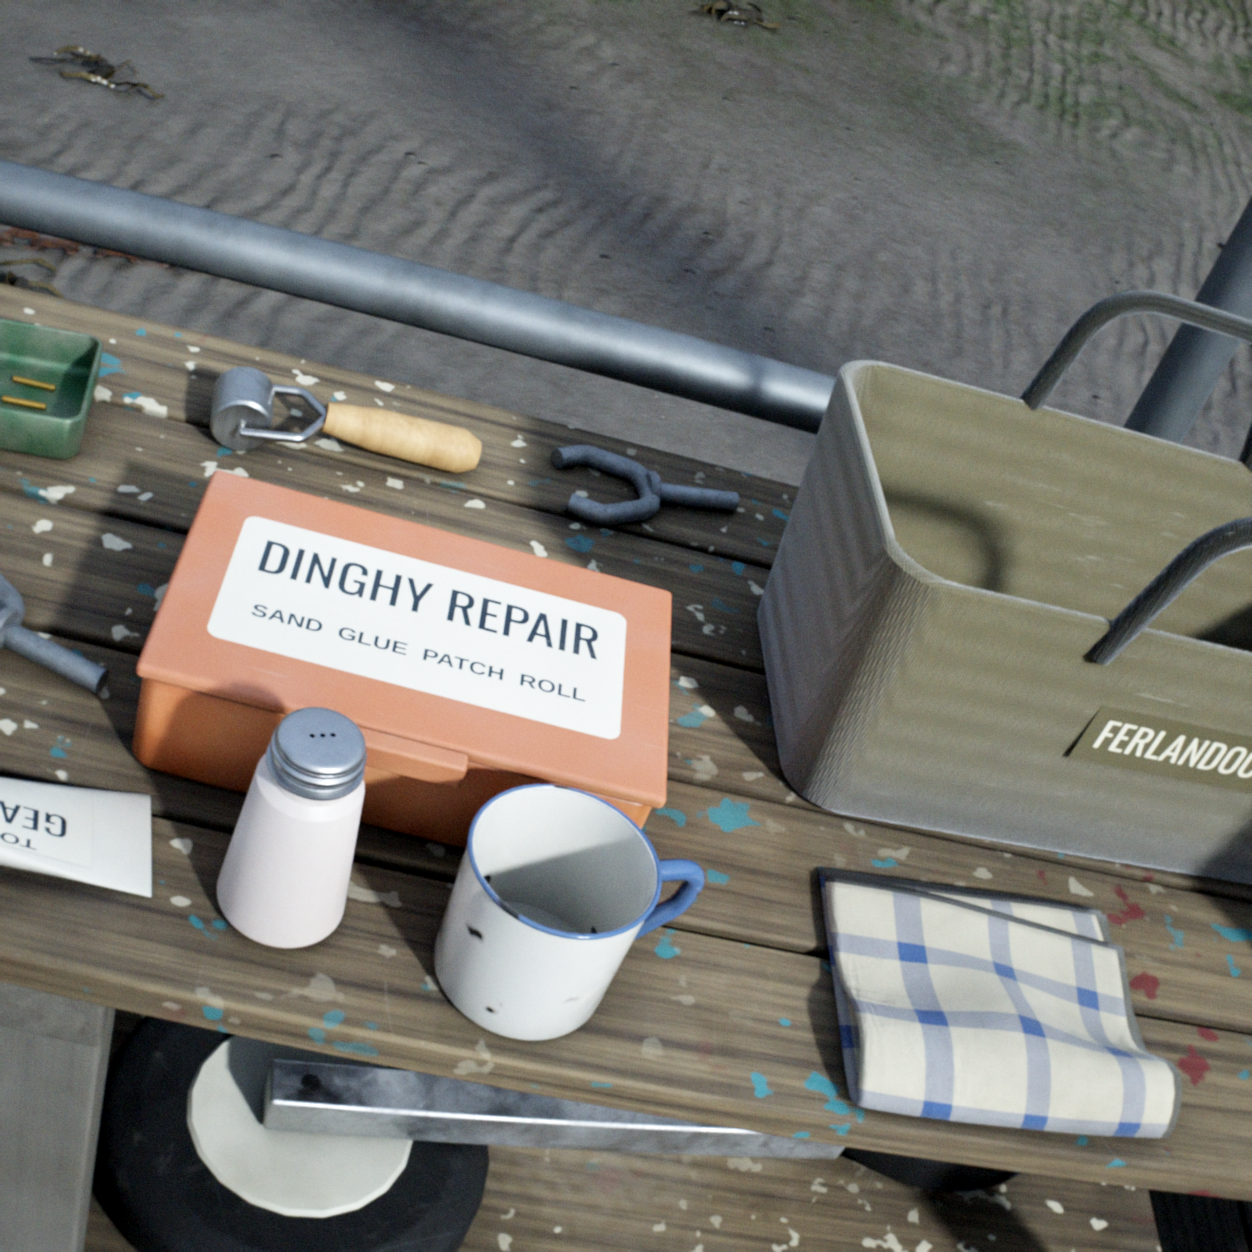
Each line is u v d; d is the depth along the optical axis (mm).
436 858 790
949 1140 759
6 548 851
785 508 1107
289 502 842
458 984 718
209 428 987
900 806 893
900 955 819
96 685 790
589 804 739
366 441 988
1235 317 929
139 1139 972
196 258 1063
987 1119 759
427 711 762
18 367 960
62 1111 773
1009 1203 1214
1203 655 820
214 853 749
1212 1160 793
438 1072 721
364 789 772
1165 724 855
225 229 1061
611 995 761
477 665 795
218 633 756
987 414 951
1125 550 1016
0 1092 764
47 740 765
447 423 1059
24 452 907
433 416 1060
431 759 740
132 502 909
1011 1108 760
